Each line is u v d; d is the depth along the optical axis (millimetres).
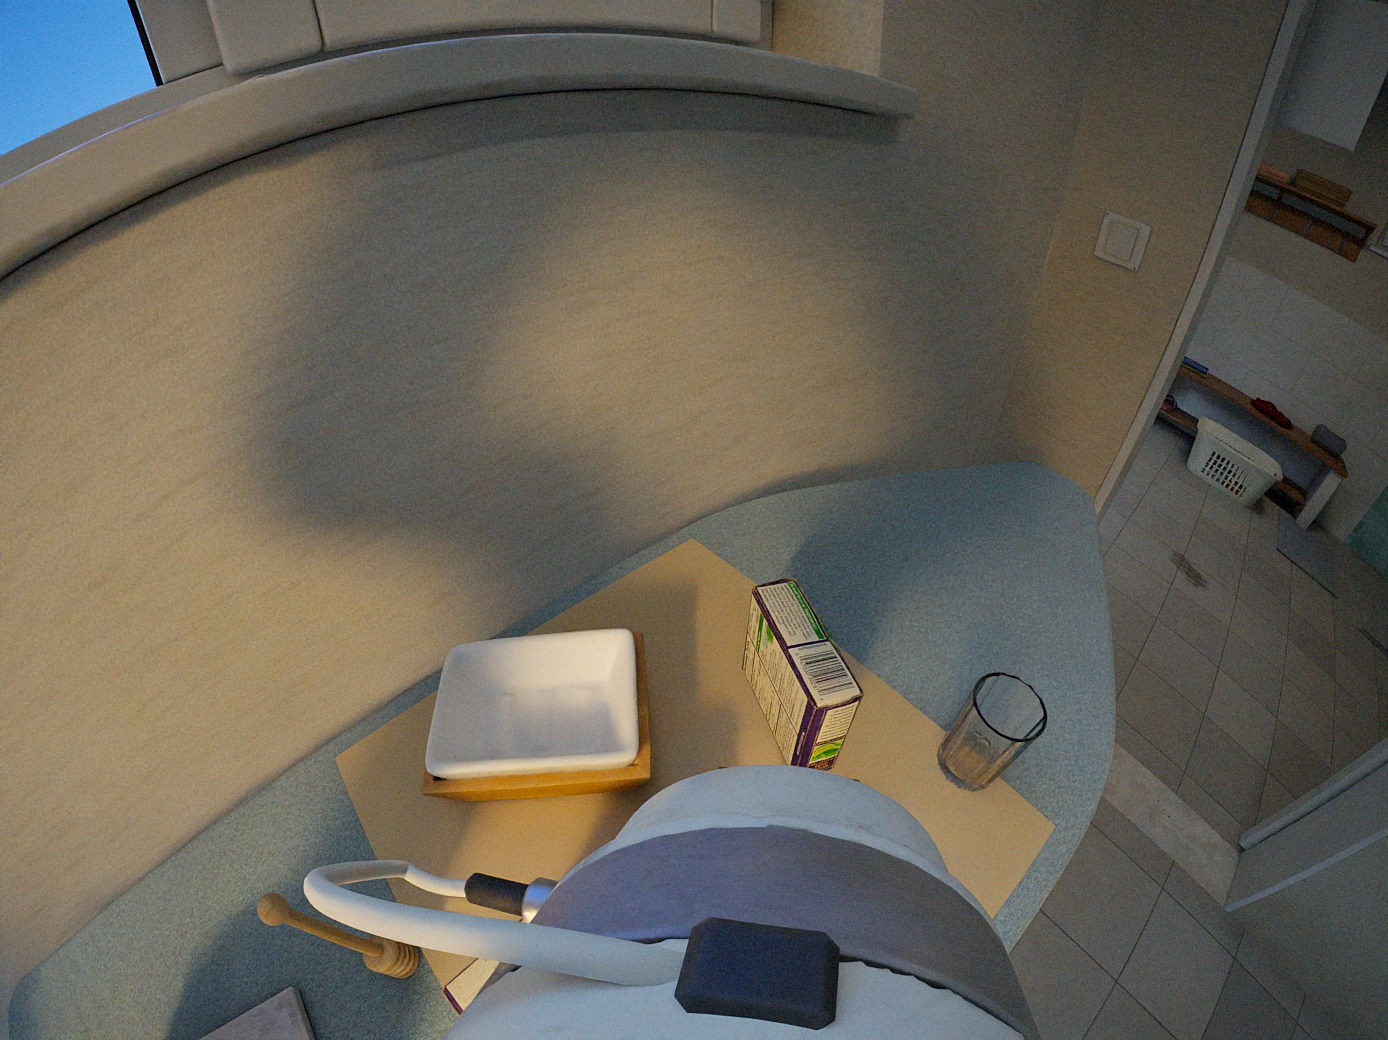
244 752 342
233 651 295
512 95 192
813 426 568
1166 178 420
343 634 352
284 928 248
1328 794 759
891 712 324
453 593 402
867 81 262
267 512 263
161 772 293
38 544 166
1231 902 925
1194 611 1562
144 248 133
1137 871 1043
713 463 505
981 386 787
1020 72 342
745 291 387
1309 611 1569
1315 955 726
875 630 365
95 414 160
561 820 289
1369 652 1414
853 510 449
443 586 391
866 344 529
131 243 127
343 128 156
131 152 92
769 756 309
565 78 180
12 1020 179
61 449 155
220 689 301
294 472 261
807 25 281
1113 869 1055
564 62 172
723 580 397
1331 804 739
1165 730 1272
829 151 325
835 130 312
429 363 277
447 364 285
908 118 310
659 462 459
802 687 250
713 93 246
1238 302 1818
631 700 276
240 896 257
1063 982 920
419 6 165
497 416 332
